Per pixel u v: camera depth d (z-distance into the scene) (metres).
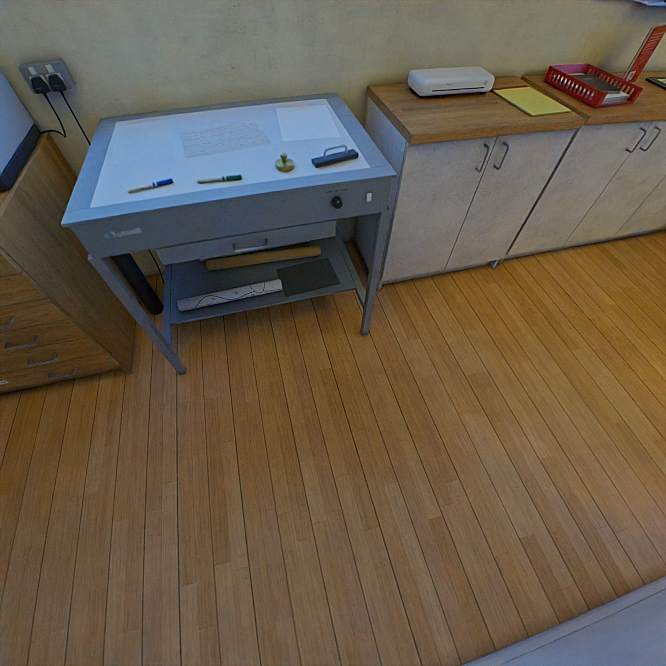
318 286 1.671
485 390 1.581
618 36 1.539
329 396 1.558
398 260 1.747
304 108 1.309
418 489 1.325
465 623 1.078
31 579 1.128
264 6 1.164
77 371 1.467
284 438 1.441
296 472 1.360
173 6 1.101
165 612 1.088
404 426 1.476
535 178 1.521
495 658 0.987
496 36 1.426
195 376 1.612
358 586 1.139
